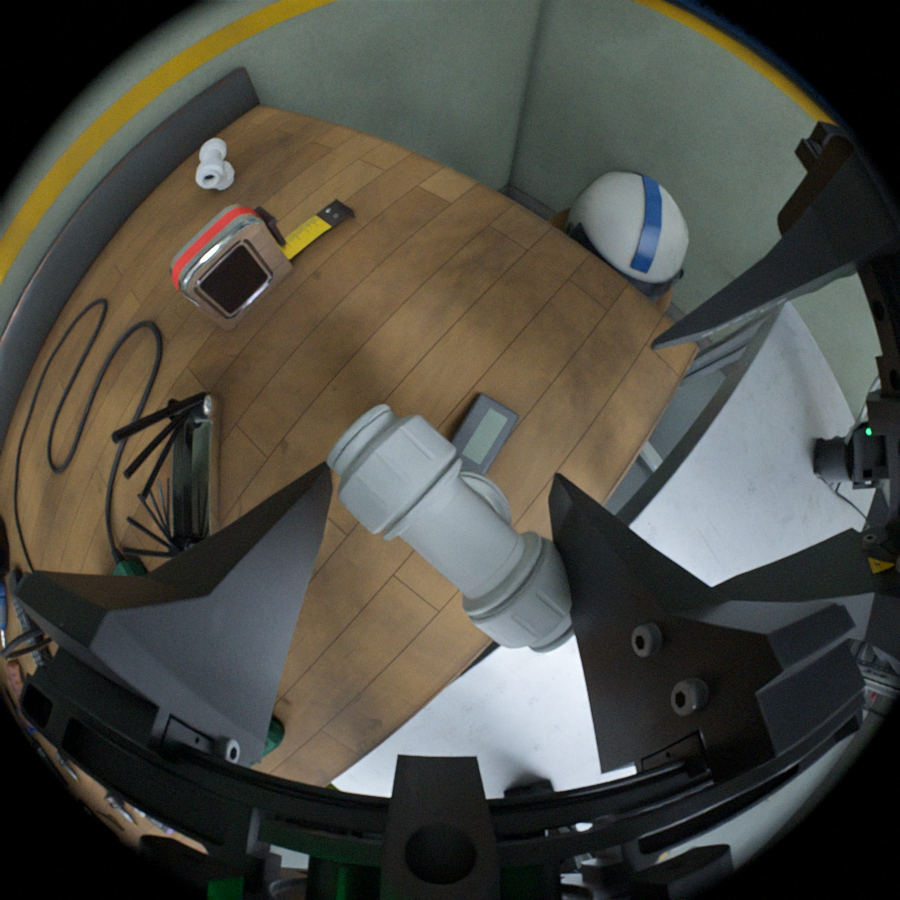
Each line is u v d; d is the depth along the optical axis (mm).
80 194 198
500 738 283
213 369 261
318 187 284
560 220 668
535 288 271
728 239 744
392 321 266
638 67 454
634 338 267
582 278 273
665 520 311
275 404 258
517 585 83
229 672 51
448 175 286
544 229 279
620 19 336
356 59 357
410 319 266
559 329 267
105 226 261
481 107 703
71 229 212
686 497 313
